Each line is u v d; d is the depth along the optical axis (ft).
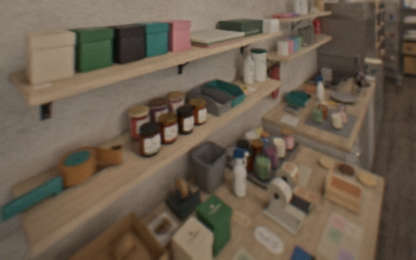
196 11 4.244
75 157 2.375
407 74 18.104
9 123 2.248
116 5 3.081
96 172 2.400
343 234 3.025
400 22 17.864
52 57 2.014
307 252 2.806
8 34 2.247
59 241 2.563
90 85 2.003
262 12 6.167
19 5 2.312
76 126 2.701
